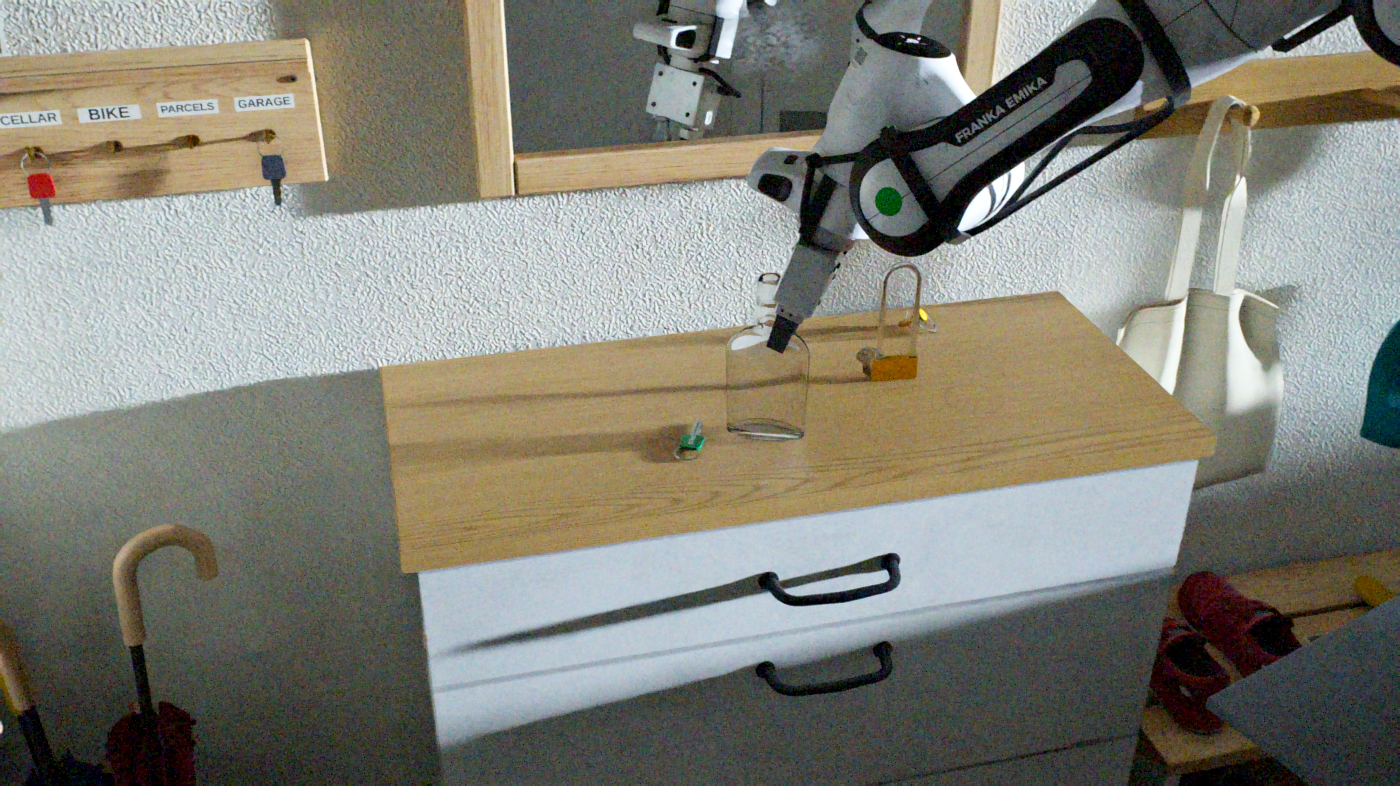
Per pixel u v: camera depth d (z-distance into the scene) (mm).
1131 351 1721
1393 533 2102
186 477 1551
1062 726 1570
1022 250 1684
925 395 1478
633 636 1348
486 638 1304
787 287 1276
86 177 1350
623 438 1399
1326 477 2007
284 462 1573
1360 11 888
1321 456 1984
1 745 1663
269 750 1768
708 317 1619
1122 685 1562
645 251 1557
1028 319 1636
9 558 1546
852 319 1633
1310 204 1759
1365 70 1659
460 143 1443
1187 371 1752
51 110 1312
